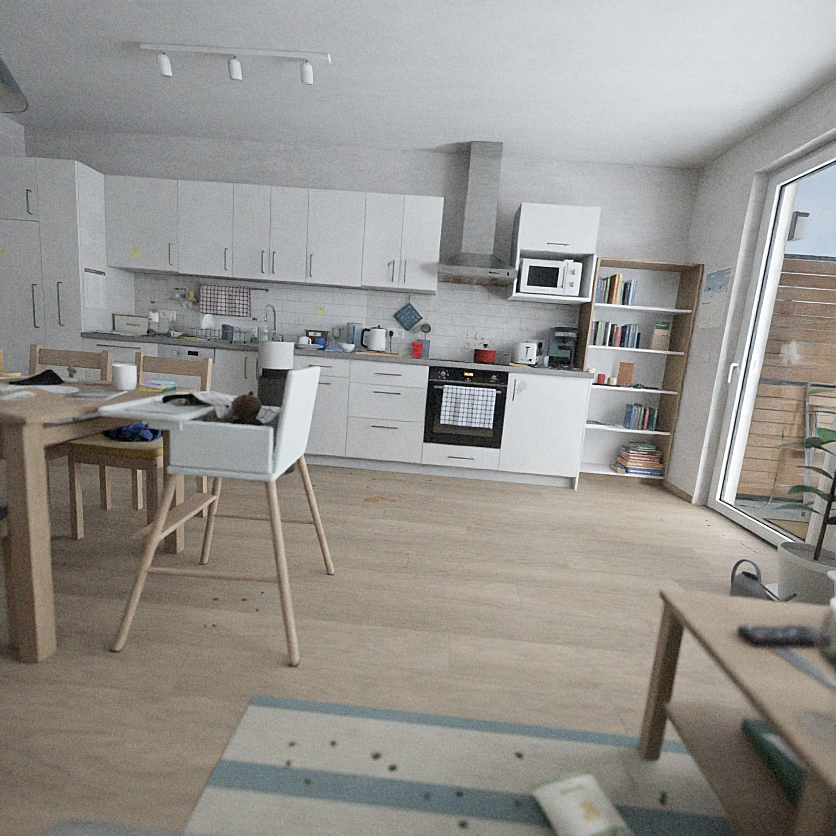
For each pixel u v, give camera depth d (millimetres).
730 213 3066
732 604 1047
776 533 2535
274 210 3384
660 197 3535
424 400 3282
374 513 2578
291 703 1200
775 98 2520
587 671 1418
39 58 2698
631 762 1104
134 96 3064
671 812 988
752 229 2914
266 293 3804
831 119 2303
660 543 2472
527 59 2353
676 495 3403
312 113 3104
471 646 1494
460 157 3564
